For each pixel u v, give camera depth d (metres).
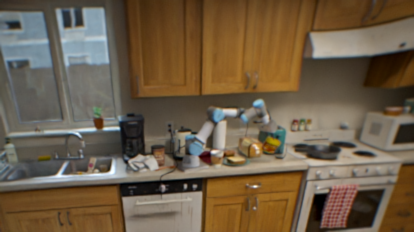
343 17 1.941
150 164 2.129
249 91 2.113
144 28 1.856
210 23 1.876
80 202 2.104
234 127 2.562
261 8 1.861
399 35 1.970
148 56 1.937
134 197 2.135
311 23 1.950
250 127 2.577
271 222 2.370
